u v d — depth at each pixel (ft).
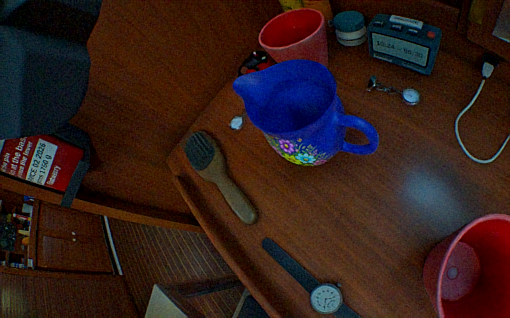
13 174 0.557
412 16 0.741
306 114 0.963
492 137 0.556
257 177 1.061
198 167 1.170
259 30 1.310
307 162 0.768
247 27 1.240
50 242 4.019
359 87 0.946
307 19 0.932
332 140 0.675
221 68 1.338
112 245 6.123
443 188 0.635
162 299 1.479
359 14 0.907
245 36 1.280
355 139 0.882
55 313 2.670
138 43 0.894
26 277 2.641
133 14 0.774
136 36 0.862
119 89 0.979
